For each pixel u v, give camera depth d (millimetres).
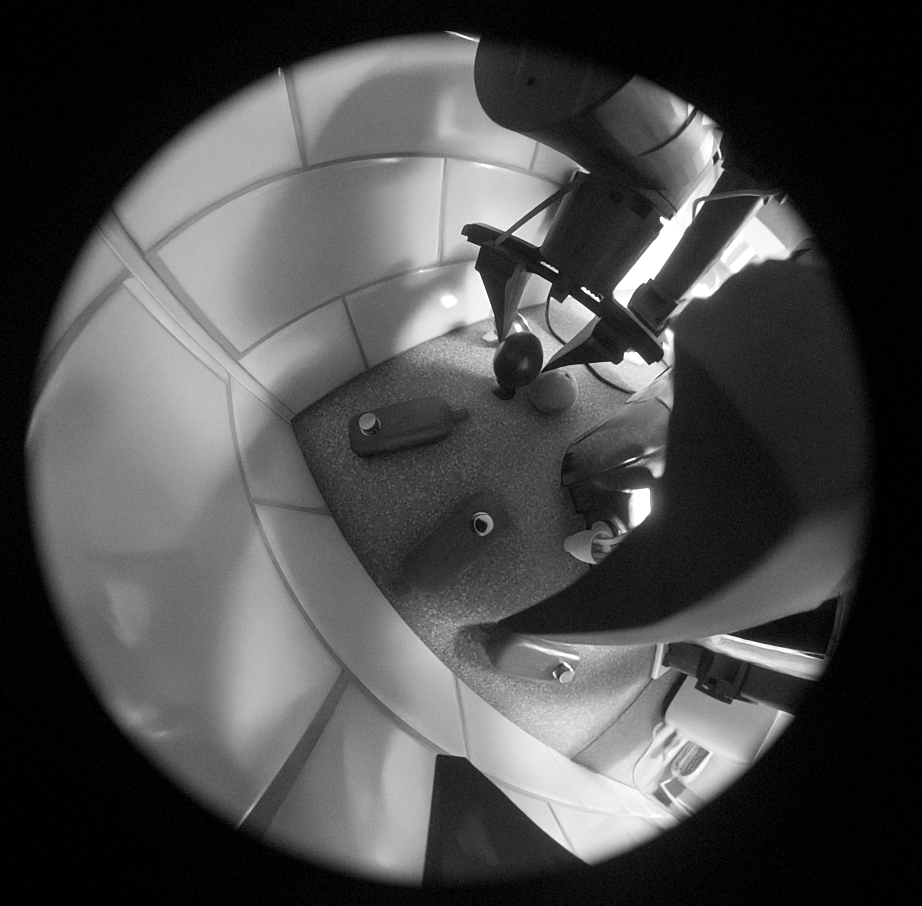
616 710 118
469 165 67
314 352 157
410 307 184
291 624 56
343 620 88
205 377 71
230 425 86
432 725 63
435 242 128
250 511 75
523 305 287
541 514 196
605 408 248
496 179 84
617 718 113
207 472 56
